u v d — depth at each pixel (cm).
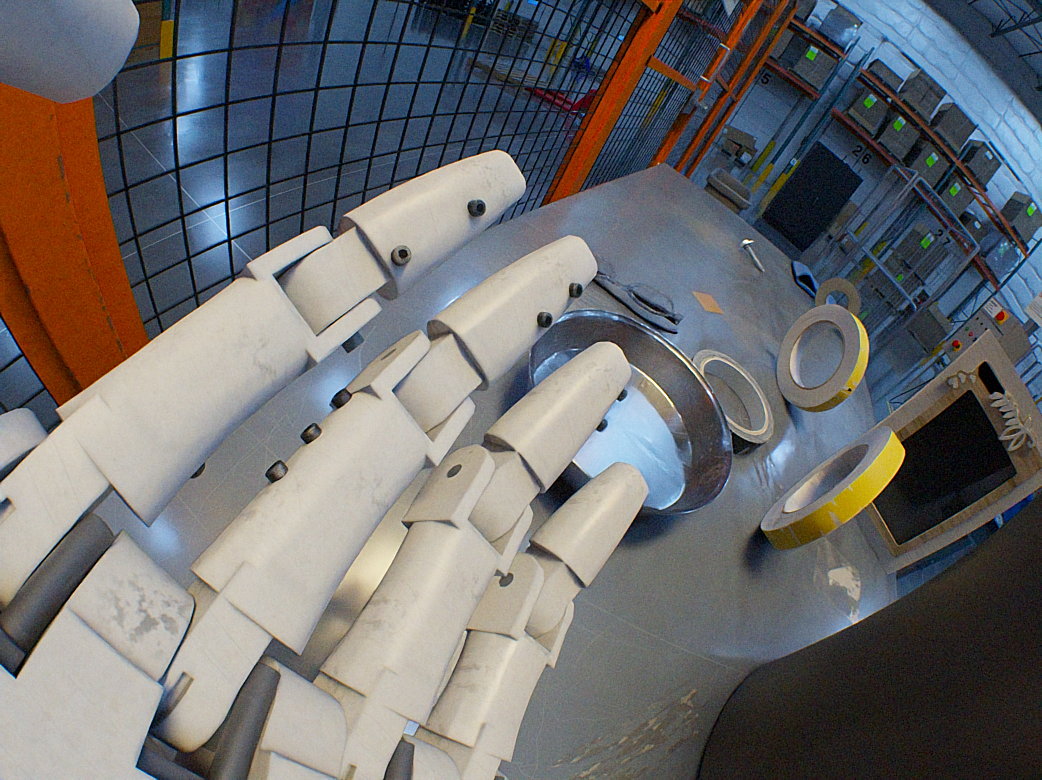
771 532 23.9
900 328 240.8
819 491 27.3
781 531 22.7
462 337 6.0
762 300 56.7
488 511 6.1
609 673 17.7
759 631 21.8
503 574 5.8
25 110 9.7
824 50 705.0
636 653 18.8
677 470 26.3
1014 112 428.3
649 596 21.2
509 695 5.1
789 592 24.7
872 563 30.4
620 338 30.2
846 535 31.2
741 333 45.9
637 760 14.9
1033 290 614.6
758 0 117.2
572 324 27.9
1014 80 372.9
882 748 7.1
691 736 16.3
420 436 5.2
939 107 583.1
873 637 11.7
